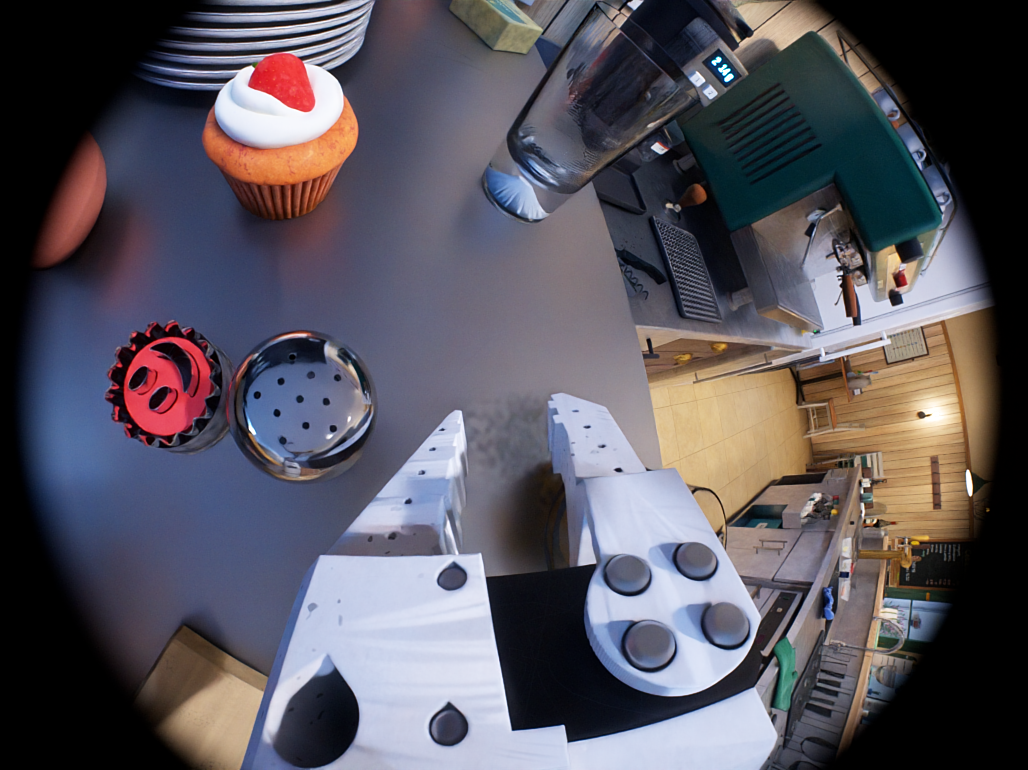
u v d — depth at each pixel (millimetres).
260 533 118
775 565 1229
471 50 256
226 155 94
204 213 124
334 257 158
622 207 490
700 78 295
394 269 174
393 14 216
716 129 556
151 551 90
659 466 251
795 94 389
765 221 544
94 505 80
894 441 2737
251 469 122
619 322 259
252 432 64
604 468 71
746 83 462
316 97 101
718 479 2108
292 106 95
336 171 138
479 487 175
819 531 1357
